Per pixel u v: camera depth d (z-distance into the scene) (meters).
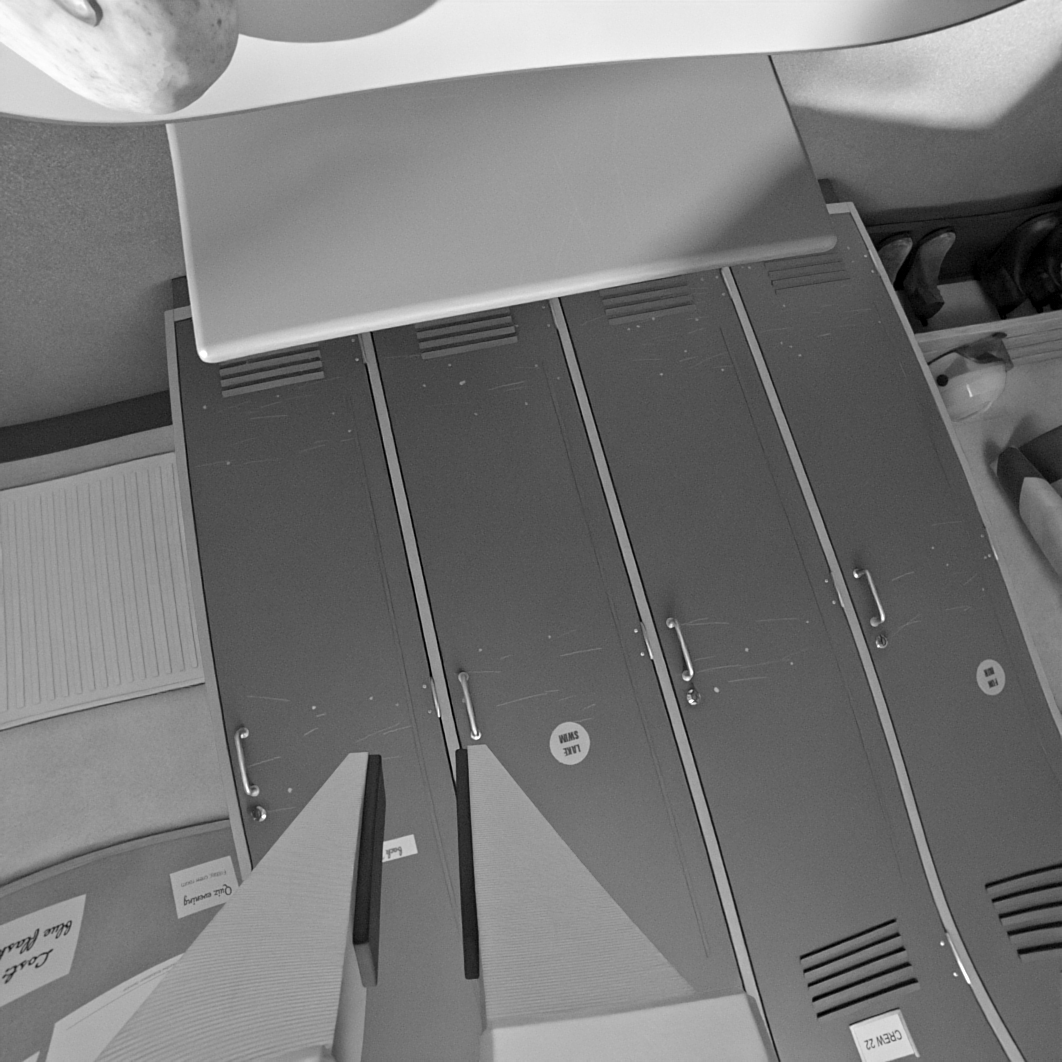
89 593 1.593
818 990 1.119
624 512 1.320
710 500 1.345
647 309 1.448
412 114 0.395
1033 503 1.824
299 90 0.293
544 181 0.400
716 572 1.306
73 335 1.454
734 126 0.422
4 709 1.500
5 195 1.107
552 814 1.159
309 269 0.377
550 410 1.361
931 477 1.412
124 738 1.559
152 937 1.445
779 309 1.483
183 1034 0.066
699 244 0.409
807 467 1.387
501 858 0.089
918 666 1.298
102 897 1.456
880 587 1.333
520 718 1.196
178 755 1.565
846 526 1.361
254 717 1.150
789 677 1.266
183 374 1.301
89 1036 1.404
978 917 1.180
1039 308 2.138
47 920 1.441
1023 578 1.924
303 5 0.259
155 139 1.058
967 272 2.178
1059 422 2.090
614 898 1.132
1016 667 1.317
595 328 1.422
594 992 0.071
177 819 1.525
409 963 1.069
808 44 0.339
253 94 0.288
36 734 1.539
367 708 1.174
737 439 1.387
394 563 1.246
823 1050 1.097
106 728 1.560
